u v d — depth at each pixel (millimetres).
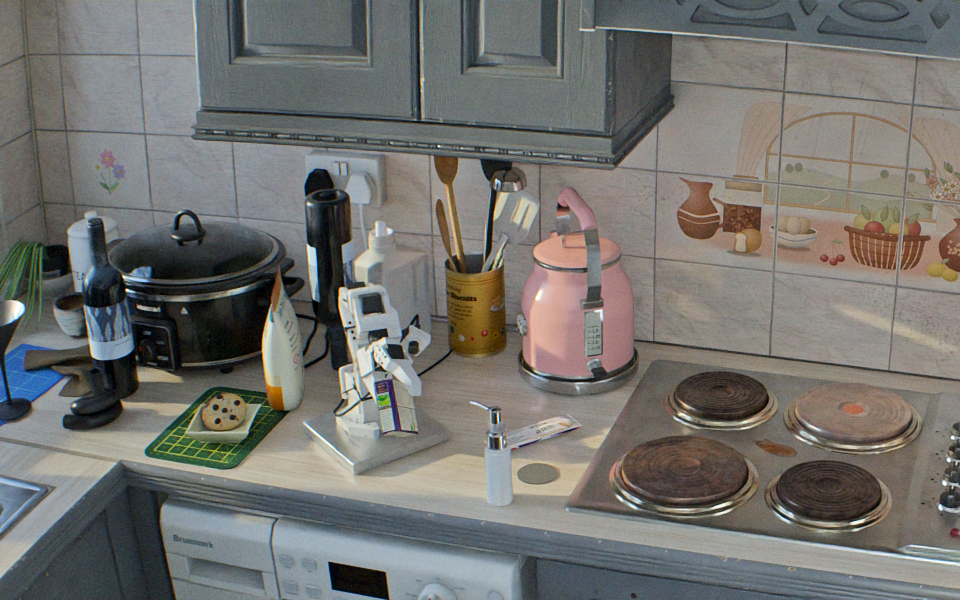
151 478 1971
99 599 1950
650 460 2069
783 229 2342
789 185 2307
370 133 1999
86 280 2038
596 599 1975
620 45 1935
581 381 2270
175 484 1968
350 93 1973
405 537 1987
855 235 2332
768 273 2381
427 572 1960
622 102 1991
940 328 2390
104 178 2439
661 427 2201
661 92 2198
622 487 2018
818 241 2344
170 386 2189
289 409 2141
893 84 2209
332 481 1985
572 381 2267
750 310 2416
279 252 2275
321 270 2172
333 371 2282
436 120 1982
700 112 2265
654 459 2073
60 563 1836
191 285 2136
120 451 1996
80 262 2338
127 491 2010
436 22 1911
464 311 2323
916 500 2054
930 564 1937
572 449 2126
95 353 2088
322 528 1985
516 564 1964
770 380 2368
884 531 1995
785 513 2003
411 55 1939
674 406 2242
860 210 2311
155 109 2363
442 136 1990
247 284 2181
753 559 1913
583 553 1928
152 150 2402
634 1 1711
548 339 2236
